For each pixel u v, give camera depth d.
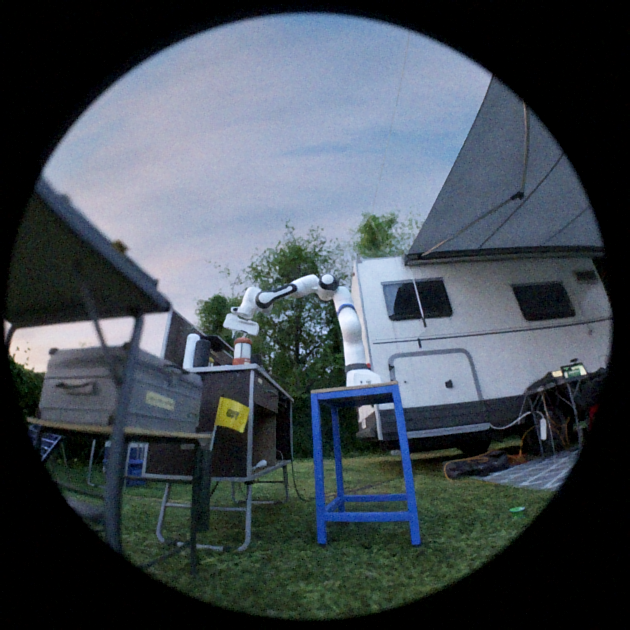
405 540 0.956
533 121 1.472
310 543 0.974
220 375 1.146
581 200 2.227
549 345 2.792
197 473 0.811
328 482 2.581
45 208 0.301
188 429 0.812
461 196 2.312
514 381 2.679
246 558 0.839
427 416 2.616
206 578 0.641
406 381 2.808
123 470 0.506
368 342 3.044
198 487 0.824
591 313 2.879
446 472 2.210
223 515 1.409
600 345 2.686
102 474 2.692
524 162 1.797
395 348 2.986
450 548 0.792
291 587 0.620
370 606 0.509
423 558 0.747
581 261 3.216
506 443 4.983
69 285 0.472
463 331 2.987
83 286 0.401
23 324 0.552
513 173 2.005
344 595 0.586
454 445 3.123
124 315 0.529
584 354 2.681
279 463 1.576
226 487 2.419
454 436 2.691
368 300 3.283
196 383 0.891
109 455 0.404
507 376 2.712
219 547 0.911
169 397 0.738
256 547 0.936
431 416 2.611
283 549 0.942
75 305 0.544
